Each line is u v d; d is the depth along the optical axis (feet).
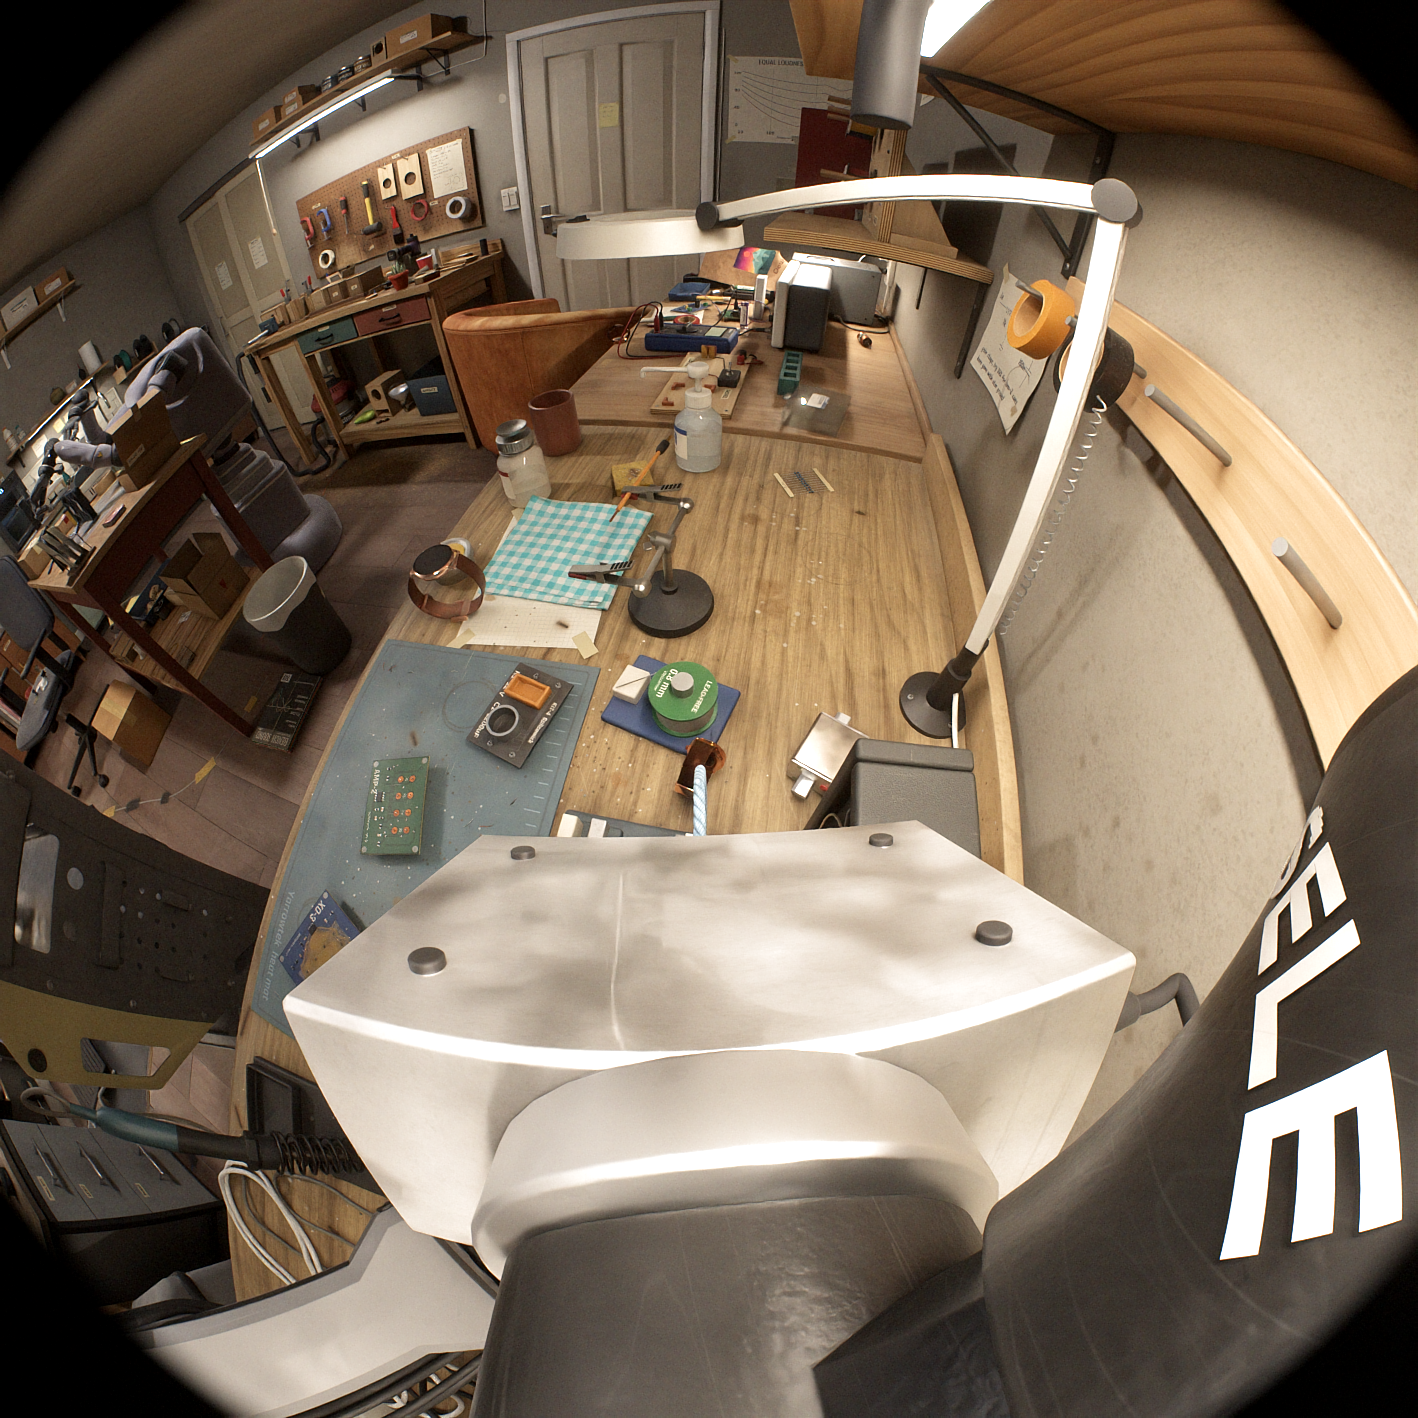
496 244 5.142
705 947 0.233
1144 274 0.561
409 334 6.506
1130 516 0.769
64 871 0.781
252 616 3.567
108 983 0.816
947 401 1.994
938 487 1.838
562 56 2.548
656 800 1.235
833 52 0.477
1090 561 0.922
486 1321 0.226
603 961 0.216
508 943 0.224
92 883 0.955
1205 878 0.485
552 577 1.608
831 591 1.633
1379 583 0.206
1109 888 0.710
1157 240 0.479
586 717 1.352
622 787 1.249
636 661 1.425
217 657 4.504
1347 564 0.252
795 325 2.647
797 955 0.222
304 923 0.921
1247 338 0.362
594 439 2.129
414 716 1.316
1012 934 0.215
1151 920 0.576
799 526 1.807
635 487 1.424
